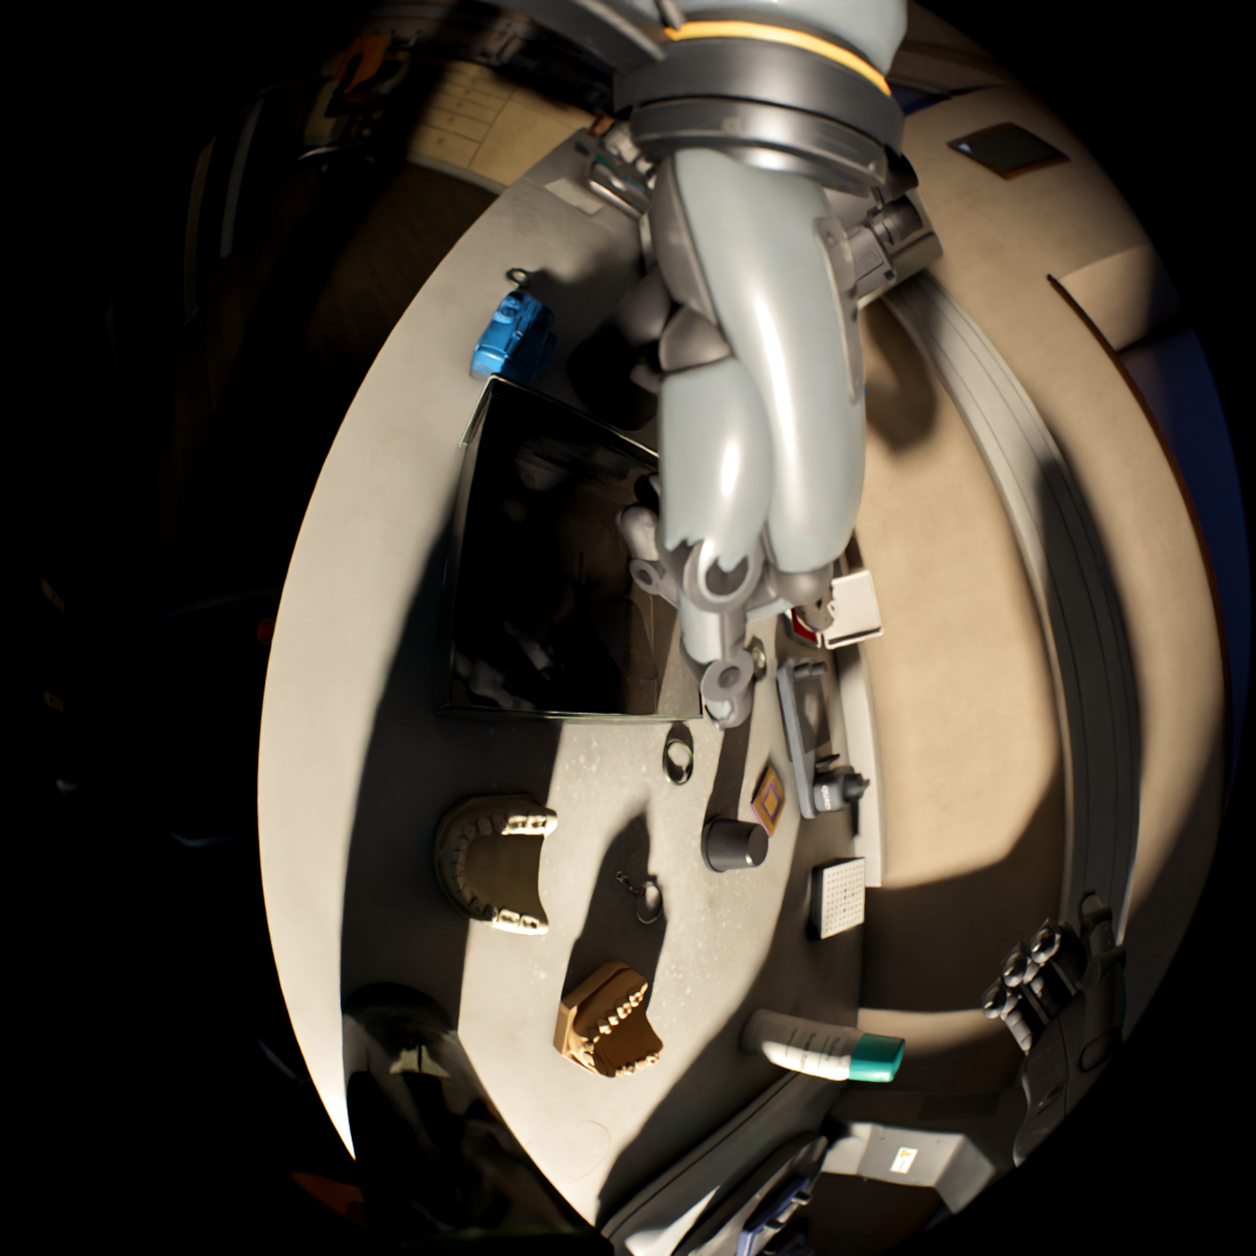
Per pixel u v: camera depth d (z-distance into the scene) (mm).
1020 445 300
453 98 798
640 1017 167
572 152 584
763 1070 221
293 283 672
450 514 203
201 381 427
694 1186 92
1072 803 198
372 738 145
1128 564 184
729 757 305
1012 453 311
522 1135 97
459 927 142
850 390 68
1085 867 154
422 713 166
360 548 162
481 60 607
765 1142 131
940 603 437
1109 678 184
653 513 132
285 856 97
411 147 1020
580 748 220
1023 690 317
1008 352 329
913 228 176
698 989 215
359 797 132
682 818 255
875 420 548
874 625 447
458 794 166
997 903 267
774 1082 222
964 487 415
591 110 1129
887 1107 146
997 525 370
